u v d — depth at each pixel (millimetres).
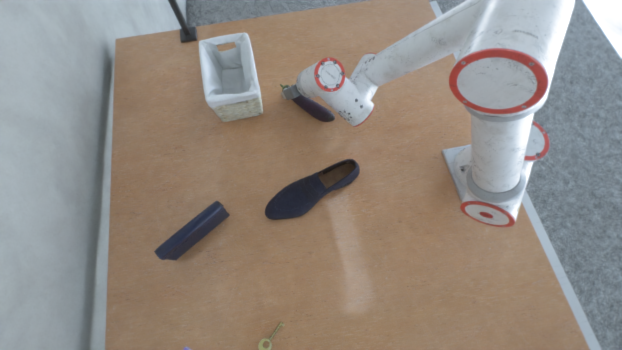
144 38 1125
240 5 2401
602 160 1923
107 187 1002
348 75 1064
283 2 2411
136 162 949
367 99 765
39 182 735
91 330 828
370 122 997
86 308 822
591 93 2101
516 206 681
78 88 936
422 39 606
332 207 896
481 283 821
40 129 764
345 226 876
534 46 356
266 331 781
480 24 411
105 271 925
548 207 1816
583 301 1632
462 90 439
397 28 1139
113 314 796
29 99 745
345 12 1168
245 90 1027
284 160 950
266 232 871
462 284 820
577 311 798
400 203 900
